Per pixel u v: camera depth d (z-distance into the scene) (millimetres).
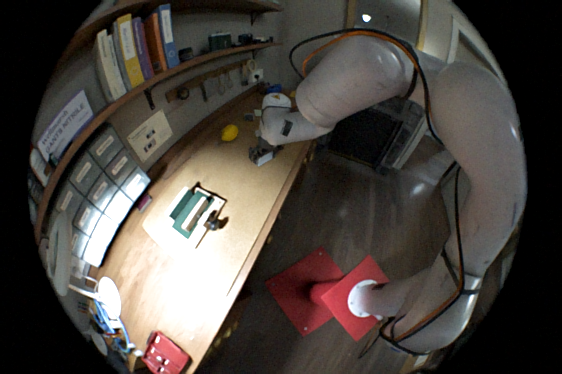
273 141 332
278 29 1025
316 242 1171
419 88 116
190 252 397
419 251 1000
